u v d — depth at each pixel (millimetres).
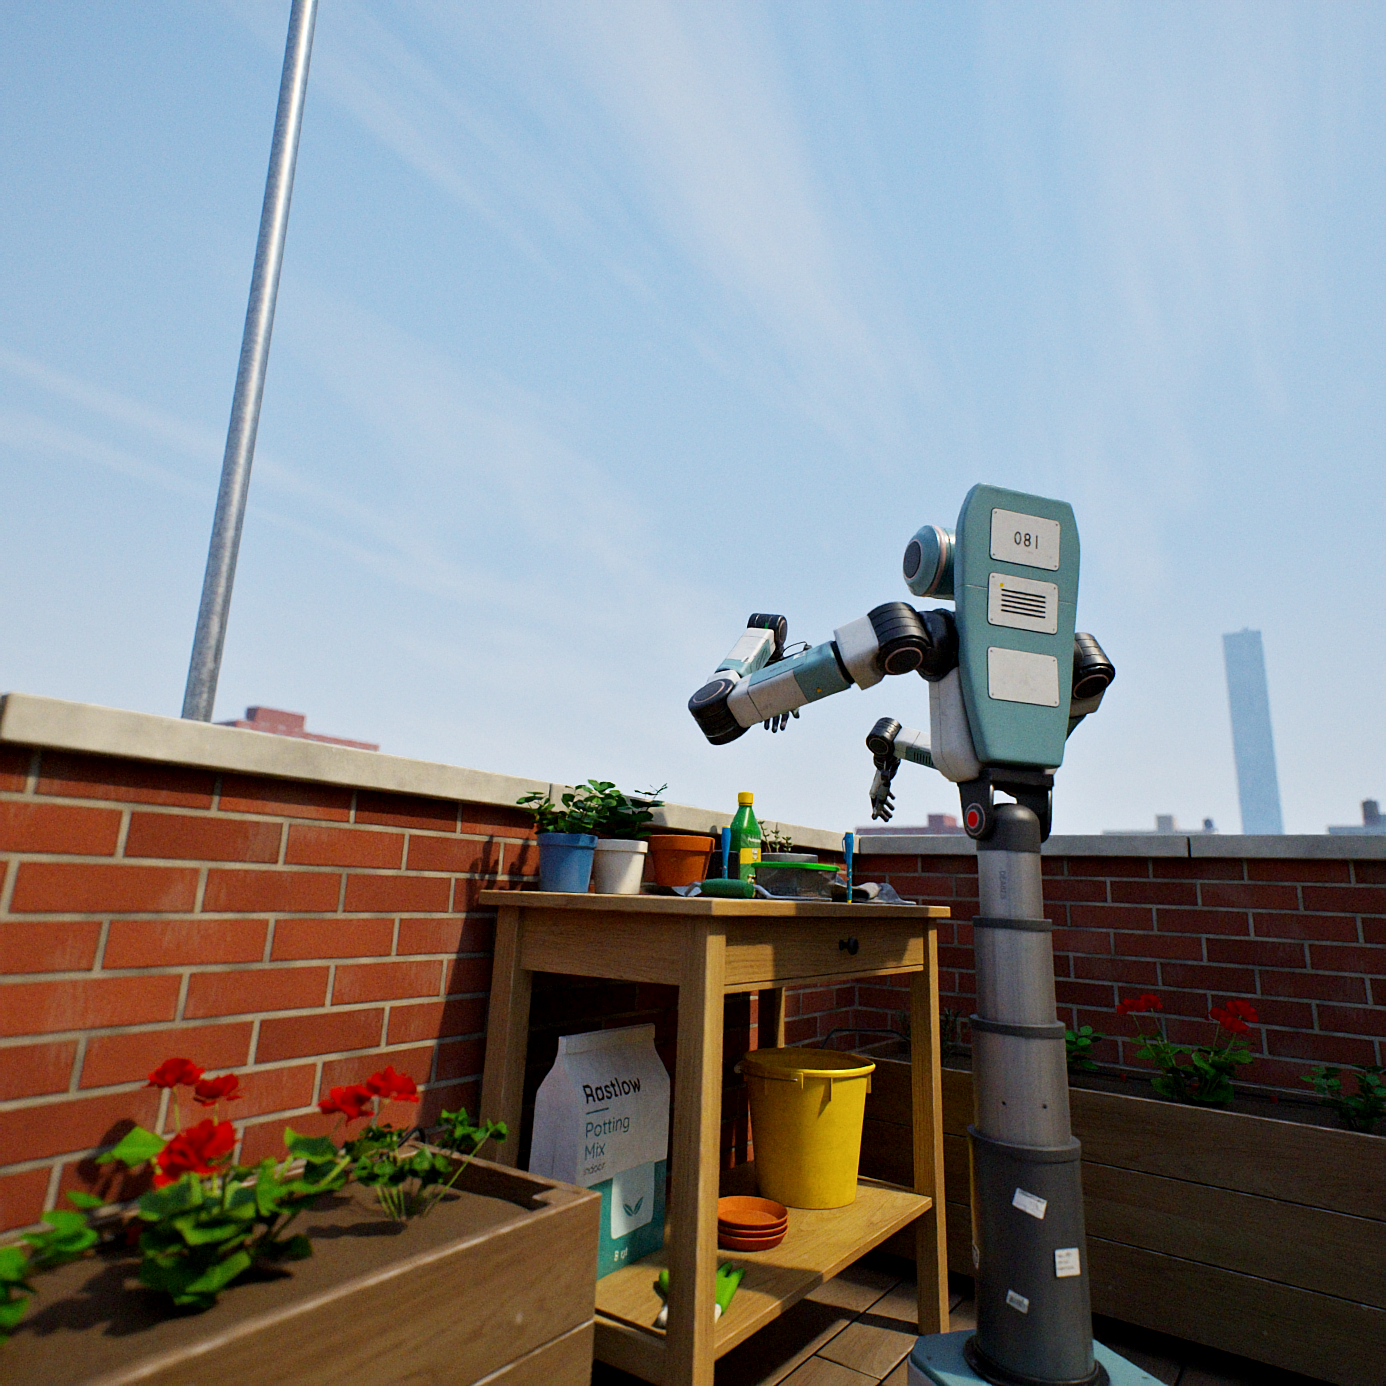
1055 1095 1348
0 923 1038
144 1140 1047
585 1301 1146
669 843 1824
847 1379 1700
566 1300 1120
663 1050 1993
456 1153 1340
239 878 1260
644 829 2013
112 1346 850
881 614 1500
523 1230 1074
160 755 1163
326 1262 1042
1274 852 2234
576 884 1568
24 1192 1035
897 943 1922
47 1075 1061
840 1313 1962
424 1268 959
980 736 1456
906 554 1670
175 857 1195
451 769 1544
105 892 1125
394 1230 1135
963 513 1509
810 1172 1820
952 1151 2126
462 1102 1535
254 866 1279
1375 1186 1701
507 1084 1497
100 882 1122
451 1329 980
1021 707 1489
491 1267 1030
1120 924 2419
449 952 1541
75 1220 818
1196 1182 1859
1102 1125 1964
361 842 1422
